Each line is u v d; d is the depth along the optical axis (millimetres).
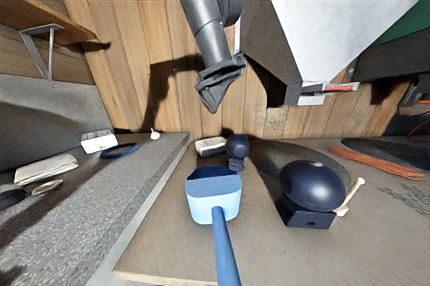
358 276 133
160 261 161
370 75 432
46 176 268
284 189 205
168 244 182
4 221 163
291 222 190
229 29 466
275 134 655
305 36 250
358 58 471
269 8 238
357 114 572
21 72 348
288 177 193
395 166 341
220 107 611
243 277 141
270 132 652
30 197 212
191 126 668
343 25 234
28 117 362
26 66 359
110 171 299
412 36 325
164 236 195
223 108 613
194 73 548
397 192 247
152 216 233
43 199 206
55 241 137
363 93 528
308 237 180
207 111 625
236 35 469
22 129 349
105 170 304
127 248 177
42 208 186
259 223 209
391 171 311
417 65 320
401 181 278
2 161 310
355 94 533
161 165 324
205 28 149
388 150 438
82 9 461
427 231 170
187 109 627
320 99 318
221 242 128
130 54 527
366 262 144
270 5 232
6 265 113
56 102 435
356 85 235
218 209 175
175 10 448
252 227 203
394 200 229
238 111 614
